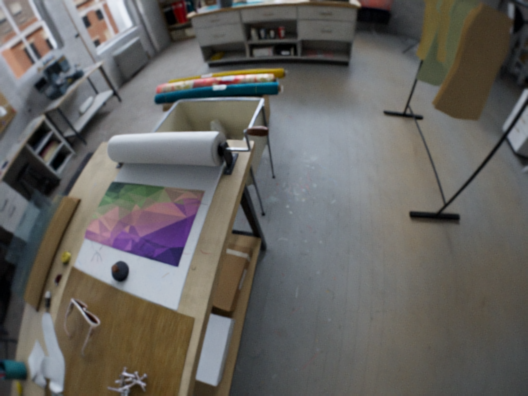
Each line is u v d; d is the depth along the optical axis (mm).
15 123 1550
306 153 1884
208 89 1646
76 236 611
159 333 439
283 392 977
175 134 634
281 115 2200
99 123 2732
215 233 572
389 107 2155
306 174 1763
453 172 1626
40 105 1892
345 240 1439
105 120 2739
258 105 1243
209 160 615
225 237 565
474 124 1950
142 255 554
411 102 2194
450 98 1053
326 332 1145
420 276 1232
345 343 1095
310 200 1633
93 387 343
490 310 979
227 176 670
